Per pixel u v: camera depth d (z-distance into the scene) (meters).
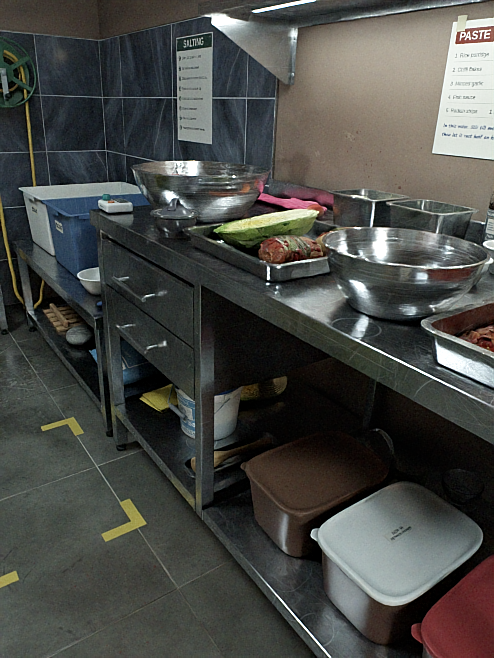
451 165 1.316
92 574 1.366
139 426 1.663
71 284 2.023
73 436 1.932
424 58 1.315
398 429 1.659
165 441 1.594
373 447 1.602
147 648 1.183
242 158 2.033
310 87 1.665
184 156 2.402
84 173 3.146
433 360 0.667
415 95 1.359
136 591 1.323
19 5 2.658
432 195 1.381
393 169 1.467
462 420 0.602
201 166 1.642
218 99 2.084
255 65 1.851
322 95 1.630
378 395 1.635
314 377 1.961
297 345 1.386
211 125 2.160
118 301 1.526
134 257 1.362
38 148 2.946
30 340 2.694
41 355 2.539
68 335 2.352
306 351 1.416
